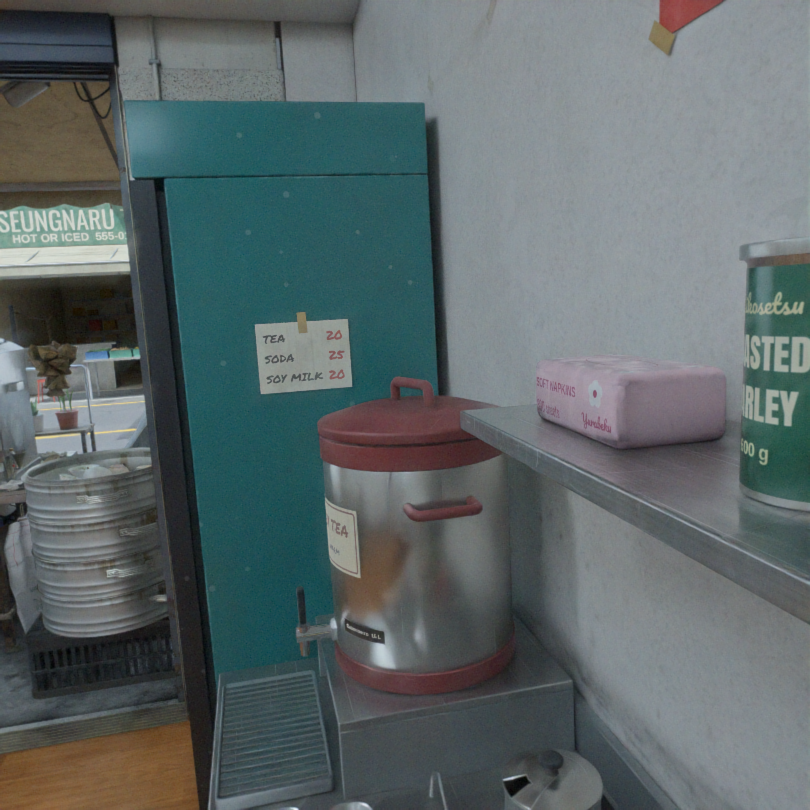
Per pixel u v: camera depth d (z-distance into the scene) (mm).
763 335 388
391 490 945
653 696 833
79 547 2693
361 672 1016
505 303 1201
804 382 371
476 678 999
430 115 1555
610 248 842
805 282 364
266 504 1519
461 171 1375
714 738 722
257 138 1413
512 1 1063
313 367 1499
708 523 371
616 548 891
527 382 1135
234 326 1453
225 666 1547
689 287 698
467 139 1323
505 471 1033
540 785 814
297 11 2283
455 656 984
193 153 1390
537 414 733
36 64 2230
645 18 732
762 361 390
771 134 574
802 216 550
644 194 761
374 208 1485
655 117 729
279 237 1449
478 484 970
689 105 674
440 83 1461
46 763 2389
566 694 1004
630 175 785
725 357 654
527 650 1094
